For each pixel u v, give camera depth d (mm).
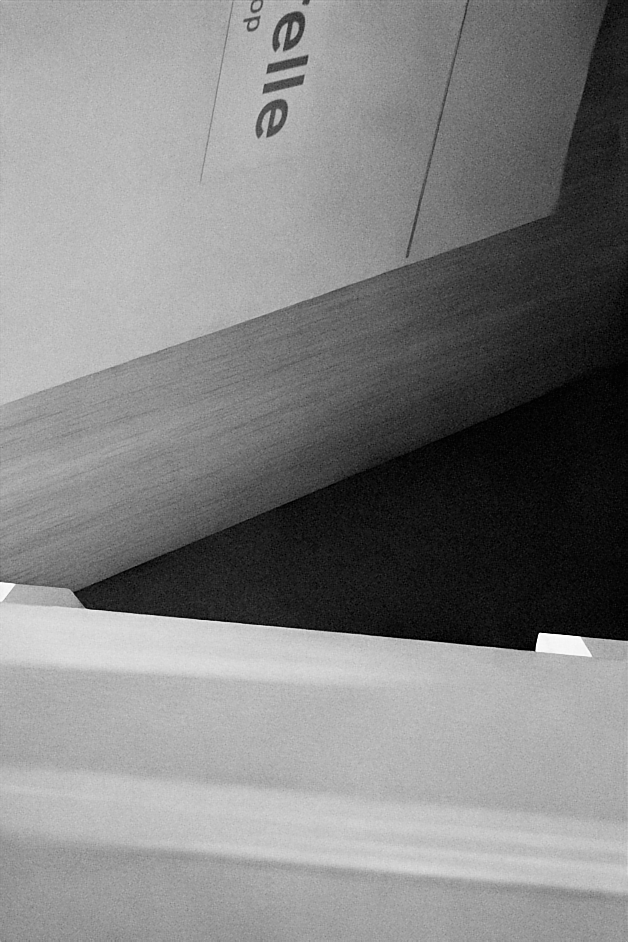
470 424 848
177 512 725
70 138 546
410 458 819
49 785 94
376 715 104
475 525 788
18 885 89
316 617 718
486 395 847
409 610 732
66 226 559
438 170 677
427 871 93
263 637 113
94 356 592
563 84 709
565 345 877
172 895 89
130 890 89
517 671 112
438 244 697
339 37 609
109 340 594
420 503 793
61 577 693
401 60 636
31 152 537
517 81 688
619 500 824
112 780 94
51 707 101
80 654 108
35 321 567
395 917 89
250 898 90
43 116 535
